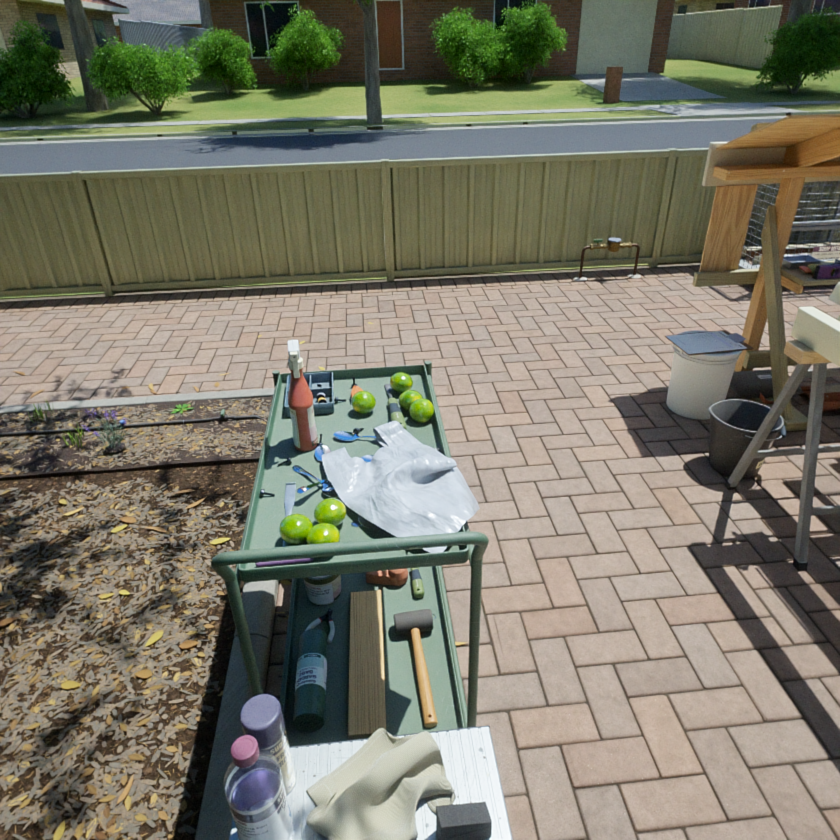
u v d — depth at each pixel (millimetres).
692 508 2509
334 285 4943
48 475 2706
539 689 1817
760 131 2579
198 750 1637
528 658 1909
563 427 3050
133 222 4609
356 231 4803
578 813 1523
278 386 1788
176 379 3583
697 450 2854
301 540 1224
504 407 3228
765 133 2620
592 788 1574
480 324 4192
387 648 1709
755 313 3208
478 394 3354
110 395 3431
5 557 2278
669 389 3159
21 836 1466
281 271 4896
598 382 3446
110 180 4455
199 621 2001
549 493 2604
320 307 4529
